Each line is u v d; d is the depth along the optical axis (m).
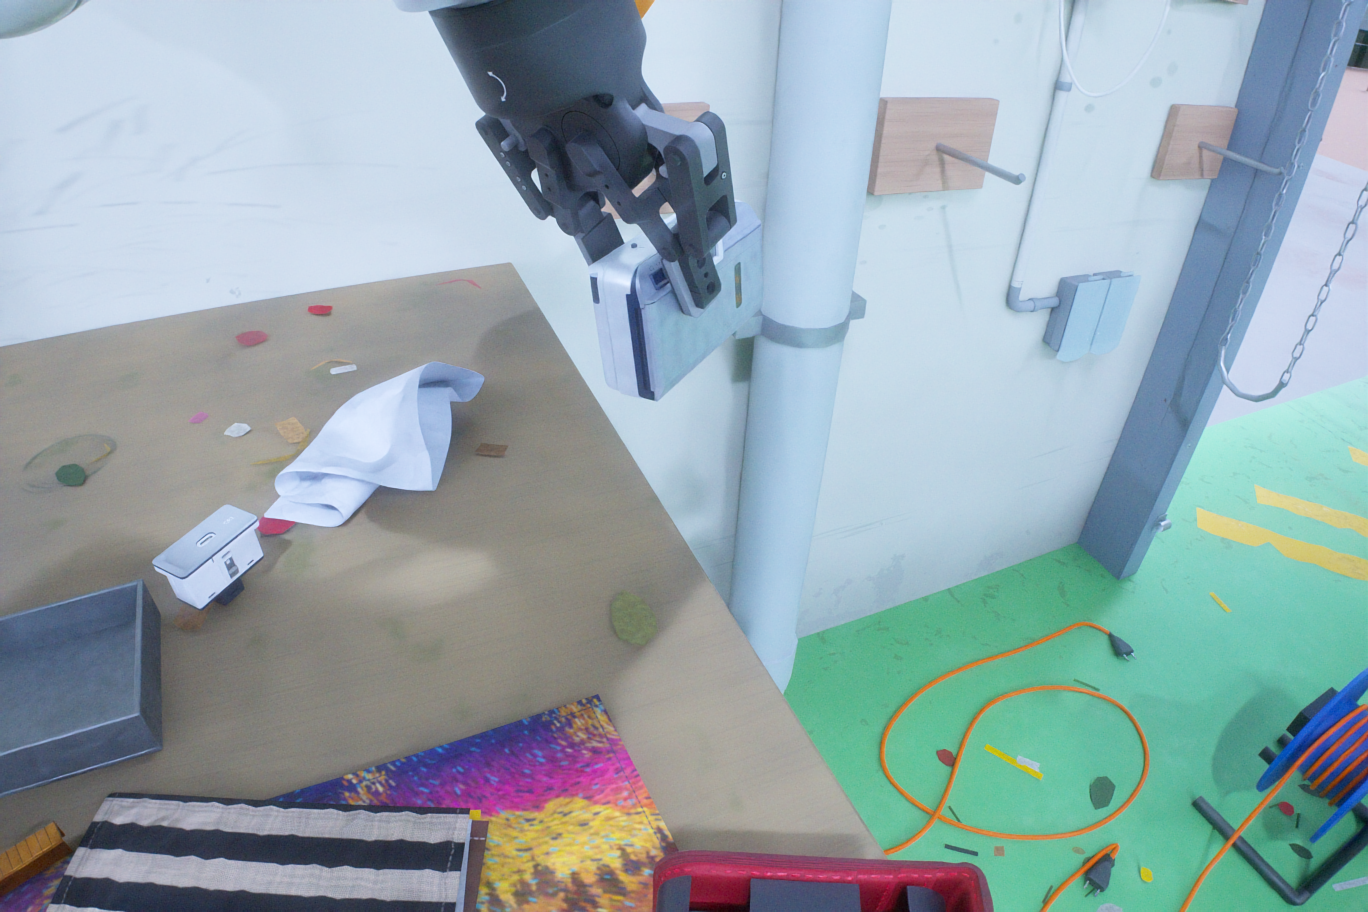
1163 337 1.406
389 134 0.737
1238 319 1.169
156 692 0.369
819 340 0.923
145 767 0.342
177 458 0.545
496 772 0.354
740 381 1.081
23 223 0.639
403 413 0.526
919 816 1.175
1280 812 1.155
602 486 0.538
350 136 0.723
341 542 0.481
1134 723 1.309
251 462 0.545
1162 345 1.412
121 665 0.386
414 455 0.520
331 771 0.351
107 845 0.302
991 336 1.232
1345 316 2.935
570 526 0.503
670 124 0.300
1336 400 2.328
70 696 0.366
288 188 0.726
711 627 0.438
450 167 0.779
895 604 1.547
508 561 0.475
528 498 0.525
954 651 1.455
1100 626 1.498
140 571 0.449
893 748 1.279
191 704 0.375
